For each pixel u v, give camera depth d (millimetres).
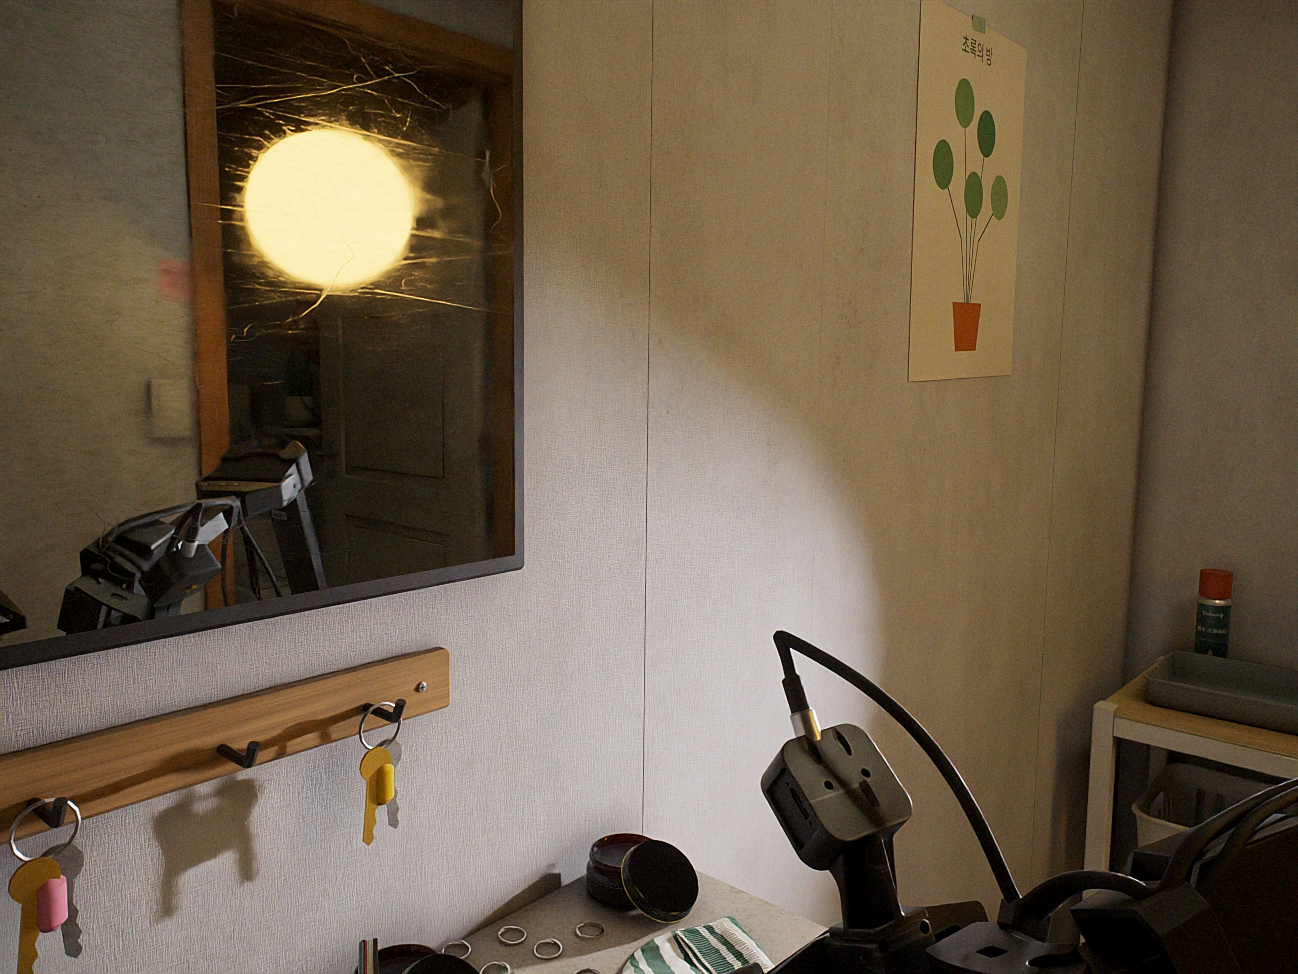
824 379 1004
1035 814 1582
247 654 568
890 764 1188
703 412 862
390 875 655
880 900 395
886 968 381
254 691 573
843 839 386
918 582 1203
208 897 563
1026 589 1472
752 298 901
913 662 1211
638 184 776
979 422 1296
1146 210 1742
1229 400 1741
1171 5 1740
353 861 633
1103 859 1570
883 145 1052
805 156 945
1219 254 1734
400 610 643
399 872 661
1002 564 1395
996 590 1387
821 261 981
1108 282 1627
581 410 750
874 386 1082
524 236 694
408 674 633
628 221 771
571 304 733
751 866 979
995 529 1366
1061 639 1606
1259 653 1742
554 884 772
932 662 1251
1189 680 1693
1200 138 1740
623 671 812
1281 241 1674
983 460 1316
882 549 1128
